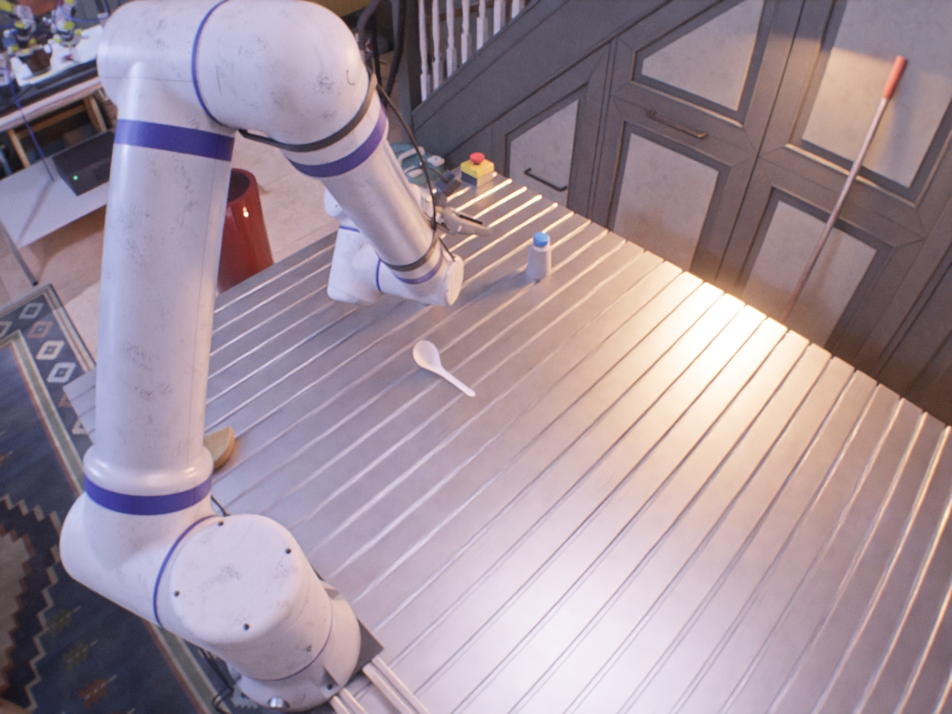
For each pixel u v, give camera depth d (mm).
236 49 508
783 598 910
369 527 1006
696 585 932
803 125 1747
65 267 2857
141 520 638
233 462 1090
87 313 2615
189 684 1549
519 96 2556
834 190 1770
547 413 1175
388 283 1088
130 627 1651
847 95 1584
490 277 1455
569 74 2297
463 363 1273
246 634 581
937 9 1273
